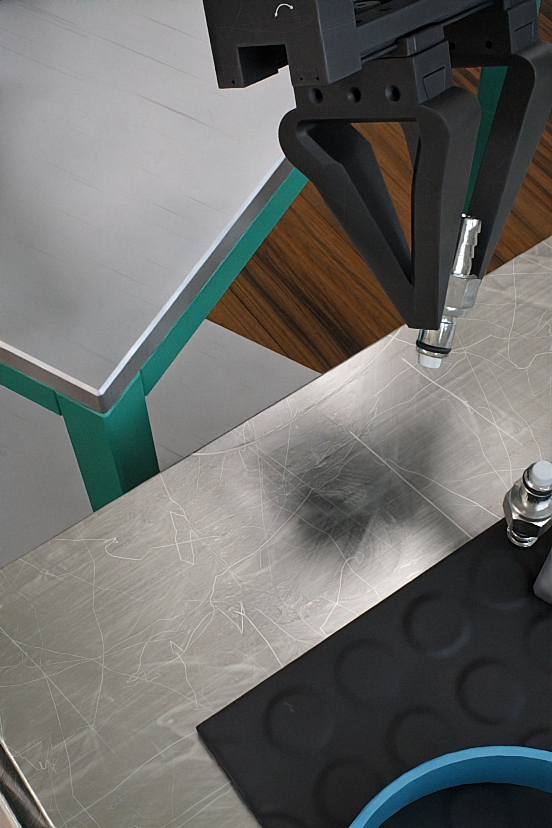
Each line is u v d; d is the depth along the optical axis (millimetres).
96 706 404
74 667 411
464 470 446
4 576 428
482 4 352
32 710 404
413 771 357
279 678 404
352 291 1556
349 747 392
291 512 439
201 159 529
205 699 405
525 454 449
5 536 1112
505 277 490
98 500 562
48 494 1133
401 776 357
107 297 493
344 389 465
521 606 415
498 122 370
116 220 513
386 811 368
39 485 1138
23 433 1166
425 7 321
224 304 1549
